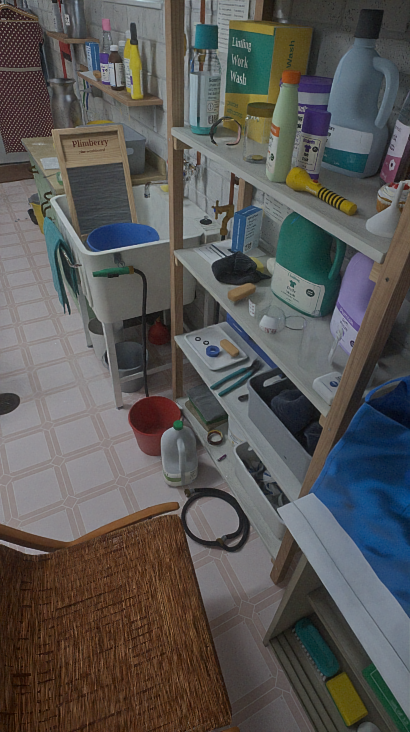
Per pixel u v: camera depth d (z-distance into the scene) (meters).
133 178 2.024
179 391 1.938
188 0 1.478
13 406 2.060
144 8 1.793
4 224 3.593
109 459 1.855
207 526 1.641
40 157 2.207
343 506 0.678
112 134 1.854
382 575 0.623
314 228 1.049
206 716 0.929
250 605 1.436
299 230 1.069
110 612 1.129
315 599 1.108
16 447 1.884
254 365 1.563
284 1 1.087
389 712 0.923
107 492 1.734
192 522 1.651
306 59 1.015
